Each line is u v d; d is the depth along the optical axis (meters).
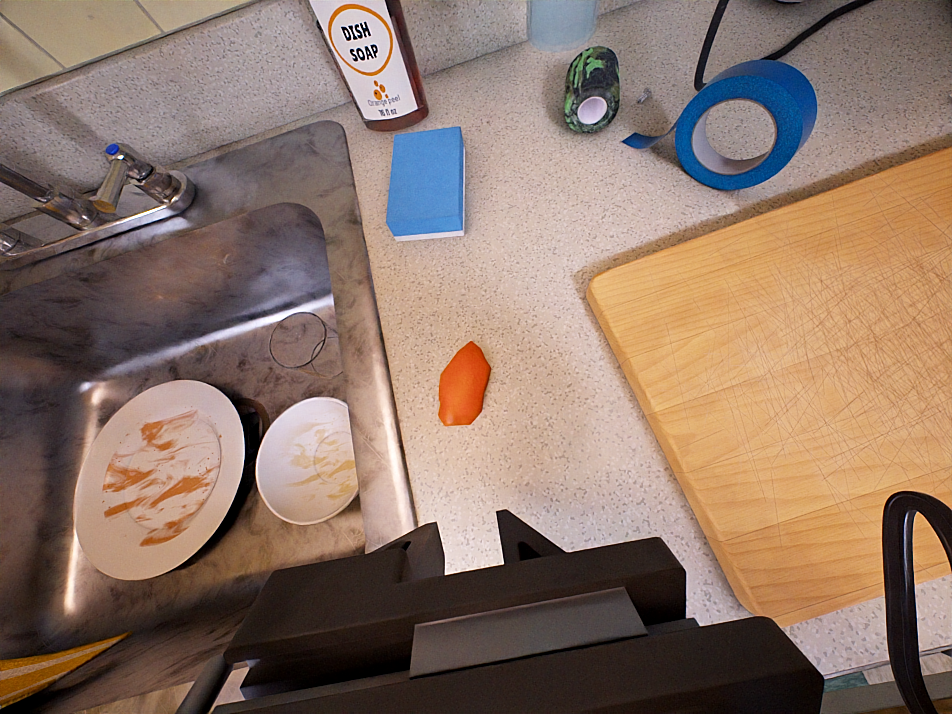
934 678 0.327
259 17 0.320
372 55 0.306
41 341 0.472
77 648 0.341
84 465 0.492
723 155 0.312
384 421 0.275
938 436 0.204
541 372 0.273
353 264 0.328
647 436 0.247
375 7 0.277
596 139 0.338
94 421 0.534
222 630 0.329
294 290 0.509
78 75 0.326
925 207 0.248
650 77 0.353
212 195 0.387
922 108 0.298
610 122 0.342
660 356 0.242
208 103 0.372
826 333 0.231
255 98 0.379
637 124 0.337
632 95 0.349
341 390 0.496
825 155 0.297
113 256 0.382
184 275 0.431
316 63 0.364
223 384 0.528
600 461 0.246
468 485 0.254
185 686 0.238
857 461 0.206
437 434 0.269
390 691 0.050
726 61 0.346
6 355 0.462
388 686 0.051
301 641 0.061
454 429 0.268
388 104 0.348
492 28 0.377
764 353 0.233
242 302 0.504
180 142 0.400
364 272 0.323
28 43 0.306
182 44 0.323
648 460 0.242
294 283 0.495
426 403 0.278
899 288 0.233
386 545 0.101
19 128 0.349
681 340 0.243
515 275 0.303
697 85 0.318
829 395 0.219
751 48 0.346
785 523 0.201
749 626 0.051
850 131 0.301
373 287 0.320
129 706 0.238
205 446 0.495
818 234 0.253
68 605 0.448
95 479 0.486
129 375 0.555
